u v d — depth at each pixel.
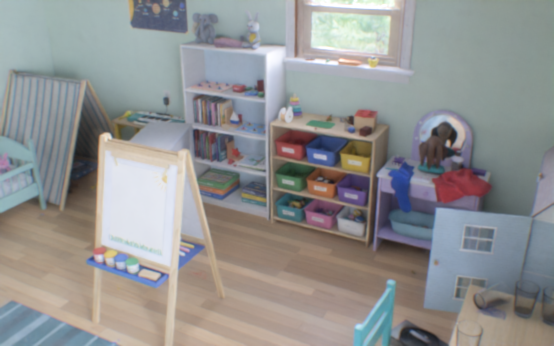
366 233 4.001
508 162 3.695
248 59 4.332
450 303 2.568
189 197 3.072
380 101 3.968
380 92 3.944
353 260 3.894
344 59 4.021
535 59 3.396
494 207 3.851
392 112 3.955
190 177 2.957
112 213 3.118
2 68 4.952
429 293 2.574
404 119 3.931
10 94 4.959
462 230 2.411
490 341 2.085
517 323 2.178
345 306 3.423
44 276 3.751
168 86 4.845
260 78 4.342
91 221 4.453
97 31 5.007
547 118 3.484
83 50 5.174
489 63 3.530
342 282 3.654
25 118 4.882
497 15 3.408
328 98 4.154
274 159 4.197
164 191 2.925
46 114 4.773
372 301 3.466
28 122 4.867
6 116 4.972
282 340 3.146
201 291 3.579
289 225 4.361
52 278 3.729
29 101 4.864
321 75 4.114
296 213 4.247
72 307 3.440
